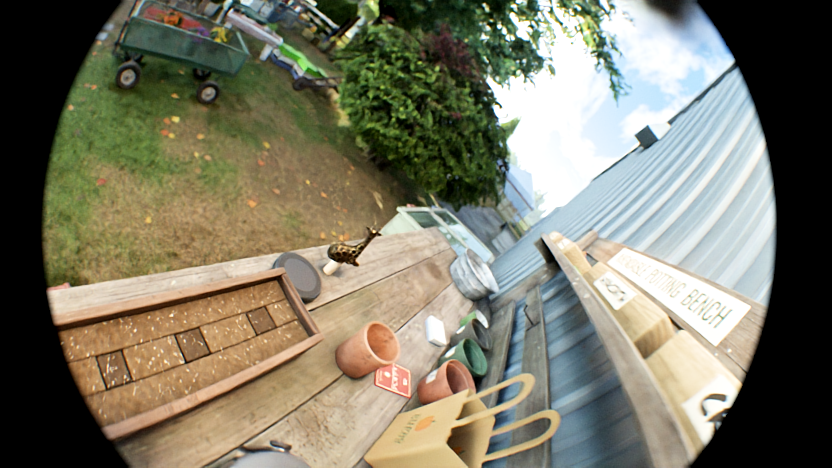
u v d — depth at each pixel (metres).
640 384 0.116
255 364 0.311
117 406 0.117
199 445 0.207
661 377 0.118
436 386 0.576
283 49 3.838
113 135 0.933
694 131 1.163
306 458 0.314
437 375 0.596
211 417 0.254
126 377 0.149
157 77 1.470
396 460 0.351
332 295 0.638
